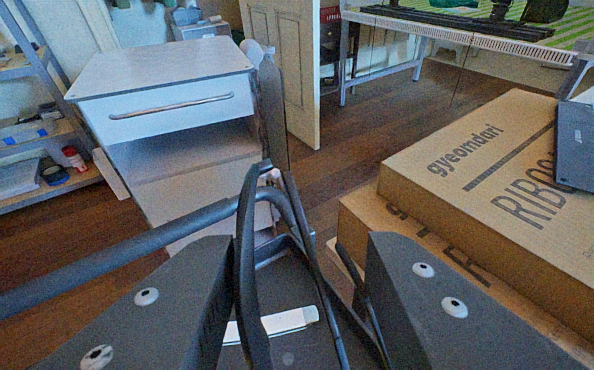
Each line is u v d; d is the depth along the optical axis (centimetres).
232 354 28.8
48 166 175.0
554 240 25.6
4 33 147.0
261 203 106.3
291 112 201.9
